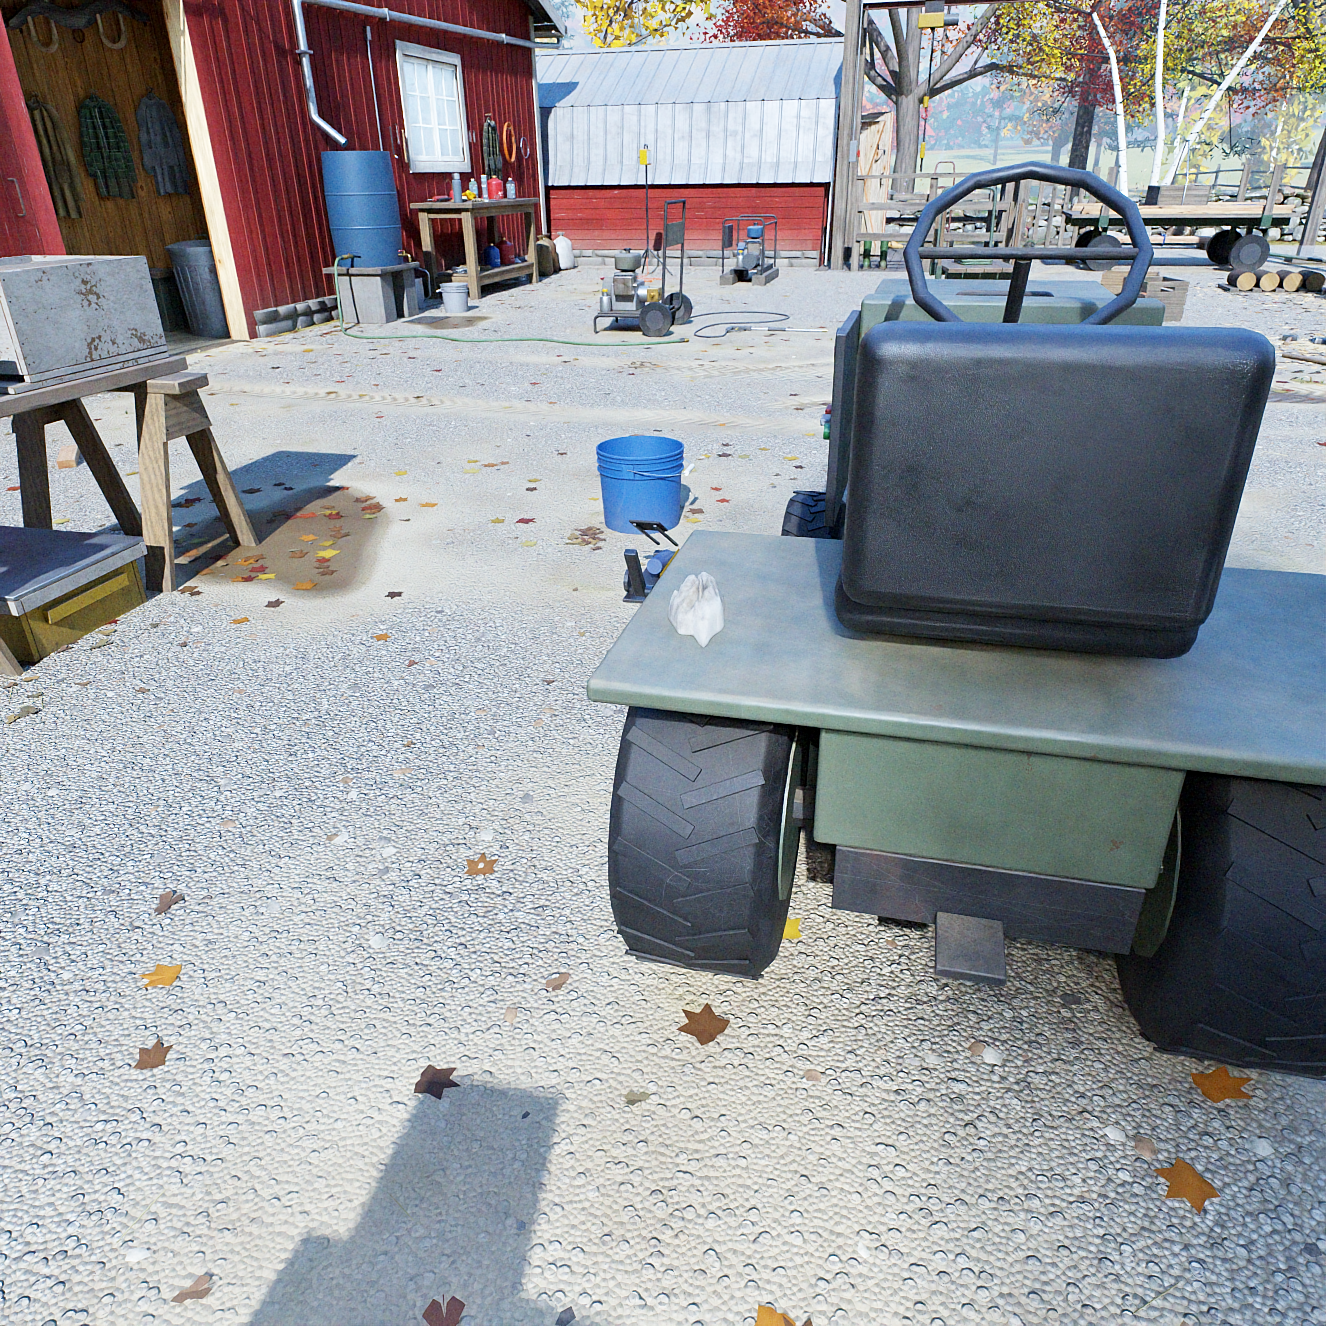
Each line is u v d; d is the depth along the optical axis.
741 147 12.365
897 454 0.984
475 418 4.997
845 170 11.507
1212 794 1.148
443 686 2.378
